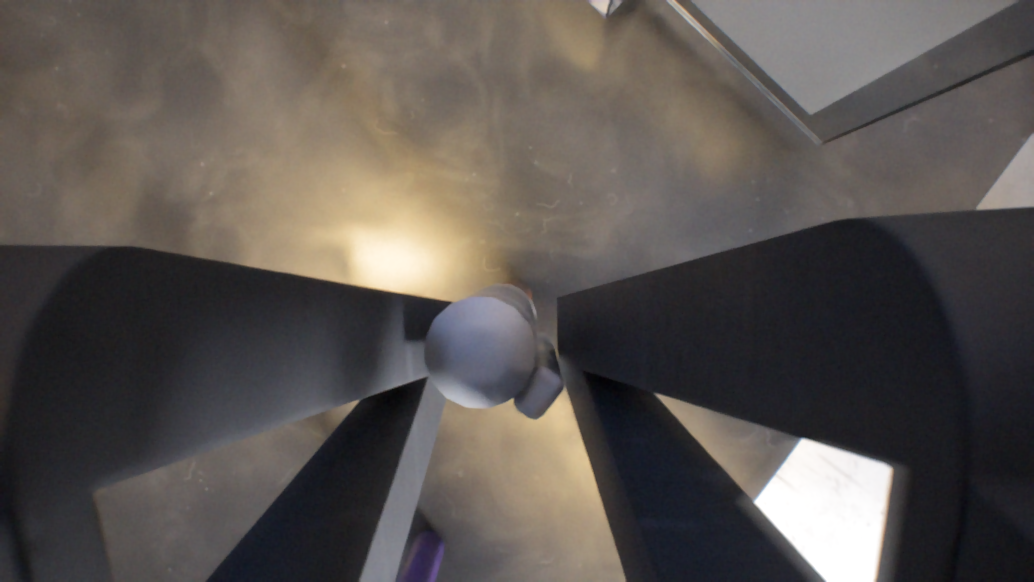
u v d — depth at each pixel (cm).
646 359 5.6
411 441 7.5
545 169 21.0
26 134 21.8
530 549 21.5
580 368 8.4
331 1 21.1
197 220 21.6
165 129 21.5
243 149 21.4
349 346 5.5
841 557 39.9
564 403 21.3
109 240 21.8
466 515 21.6
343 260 21.4
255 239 21.5
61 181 21.8
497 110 21.0
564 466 21.3
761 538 6.0
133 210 21.7
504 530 21.5
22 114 21.7
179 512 22.0
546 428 21.3
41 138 21.7
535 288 21.2
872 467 39.6
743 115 20.7
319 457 7.1
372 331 6.1
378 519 6.3
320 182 21.4
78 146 21.7
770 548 5.9
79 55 21.6
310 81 21.2
